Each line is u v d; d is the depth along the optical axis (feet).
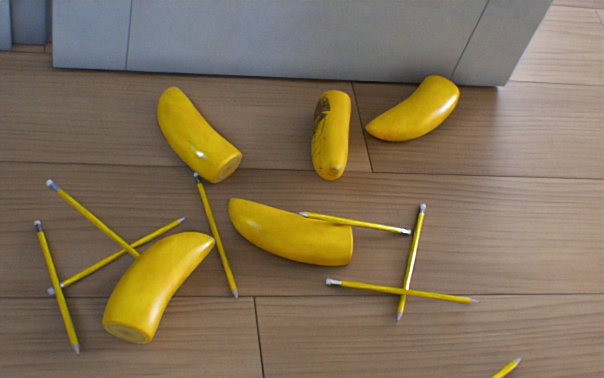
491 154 4.142
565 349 3.542
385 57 4.119
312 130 3.884
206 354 3.193
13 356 3.033
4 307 3.139
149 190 3.592
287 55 4.013
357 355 3.322
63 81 3.857
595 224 4.004
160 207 3.551
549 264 3.800
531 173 4.120
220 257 3.452
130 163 3.657
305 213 3.355
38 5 3.780
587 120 4.438
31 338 3.088
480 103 4.347
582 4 5.057
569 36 4.841
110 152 3.670
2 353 3.032
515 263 3.763
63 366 3.049
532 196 4.029
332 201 3.760
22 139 3.615
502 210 3.936
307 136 3.963
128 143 3.720
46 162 3.570
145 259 3.199
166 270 3.189
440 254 3.707
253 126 3.931
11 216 3.377
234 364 3.192
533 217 3.950
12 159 3.543
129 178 3.608
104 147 3.680
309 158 3.884
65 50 3.788
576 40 4.832
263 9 3.769
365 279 3.546
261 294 3.399
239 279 3.420
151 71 3.968
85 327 3.157
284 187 3.752
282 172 3.801
